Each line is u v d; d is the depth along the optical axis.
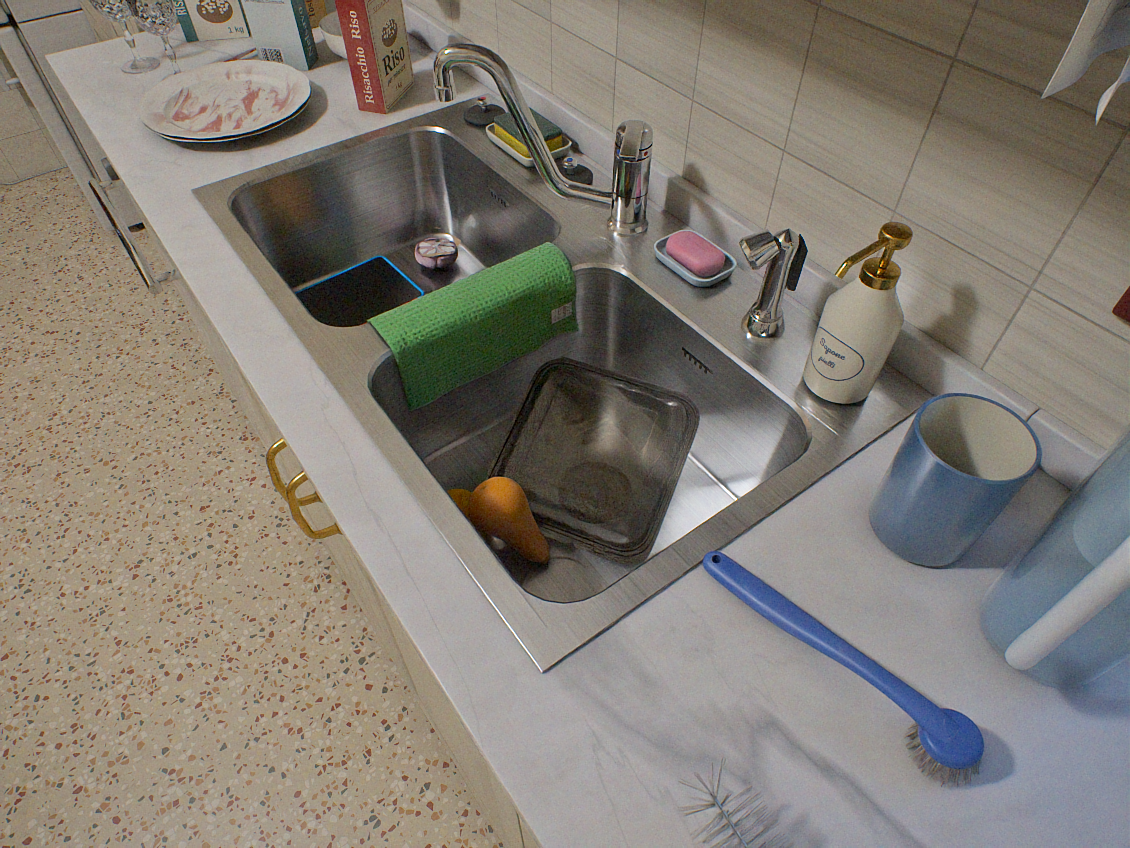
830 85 0.736
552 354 0.998
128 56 1.336
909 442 0.592
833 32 0.708
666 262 0.913
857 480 0.711
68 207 2.620
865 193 0.760
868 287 0.677
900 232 0.639
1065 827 0.515
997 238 0.669
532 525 0.829
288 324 0.855
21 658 1.535
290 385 0.796
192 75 1.229
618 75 0.991
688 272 0.909
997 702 0.572
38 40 2.032
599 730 0.559
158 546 1.710
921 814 0.521
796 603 0.627
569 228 0.978
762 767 0.542
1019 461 0.592
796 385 0.788
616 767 0.542
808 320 0.856
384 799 1.357
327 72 1.291
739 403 0.843
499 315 0.886
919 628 0.612
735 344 0.830
